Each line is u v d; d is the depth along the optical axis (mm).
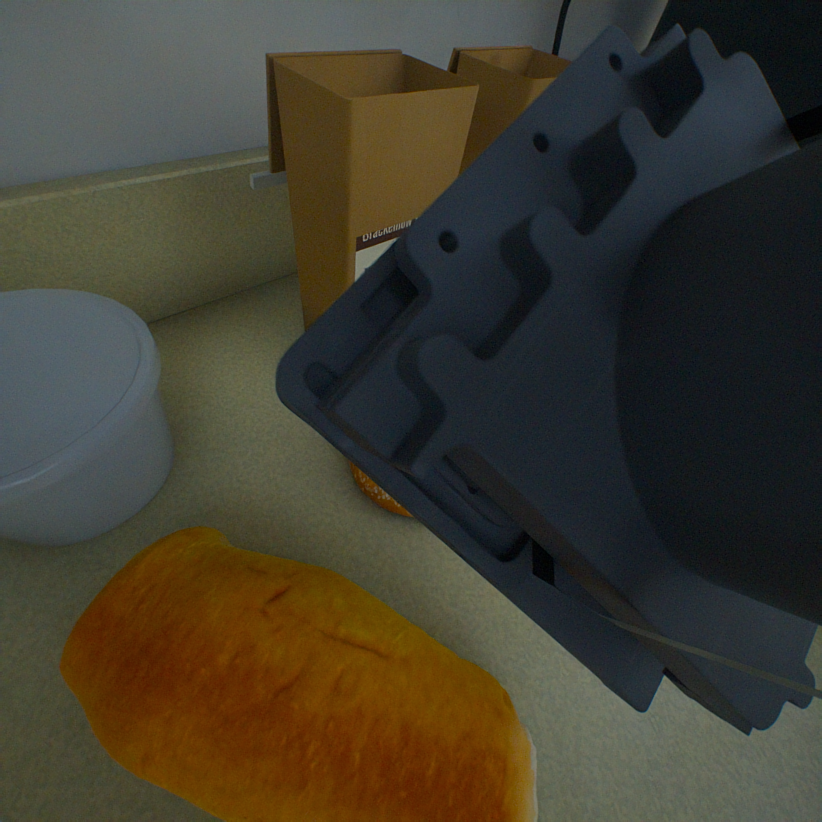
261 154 277
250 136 282
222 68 246
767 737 181
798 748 180
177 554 152
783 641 58
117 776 148
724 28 367
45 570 187
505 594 68
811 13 328
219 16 229
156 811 144
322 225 213
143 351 279
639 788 164
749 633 55
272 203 300
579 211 52
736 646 53
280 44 258
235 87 257
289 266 349
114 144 234
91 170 235
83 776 147
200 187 259
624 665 78
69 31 195
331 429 50
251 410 259
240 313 316
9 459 219
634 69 56
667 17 392
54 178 226
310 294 266
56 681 163
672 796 164
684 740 176
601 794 162
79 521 203
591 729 175
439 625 193
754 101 57
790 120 62
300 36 263
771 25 346
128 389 257
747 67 57
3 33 183
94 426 238
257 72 260
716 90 54
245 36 243
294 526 215
